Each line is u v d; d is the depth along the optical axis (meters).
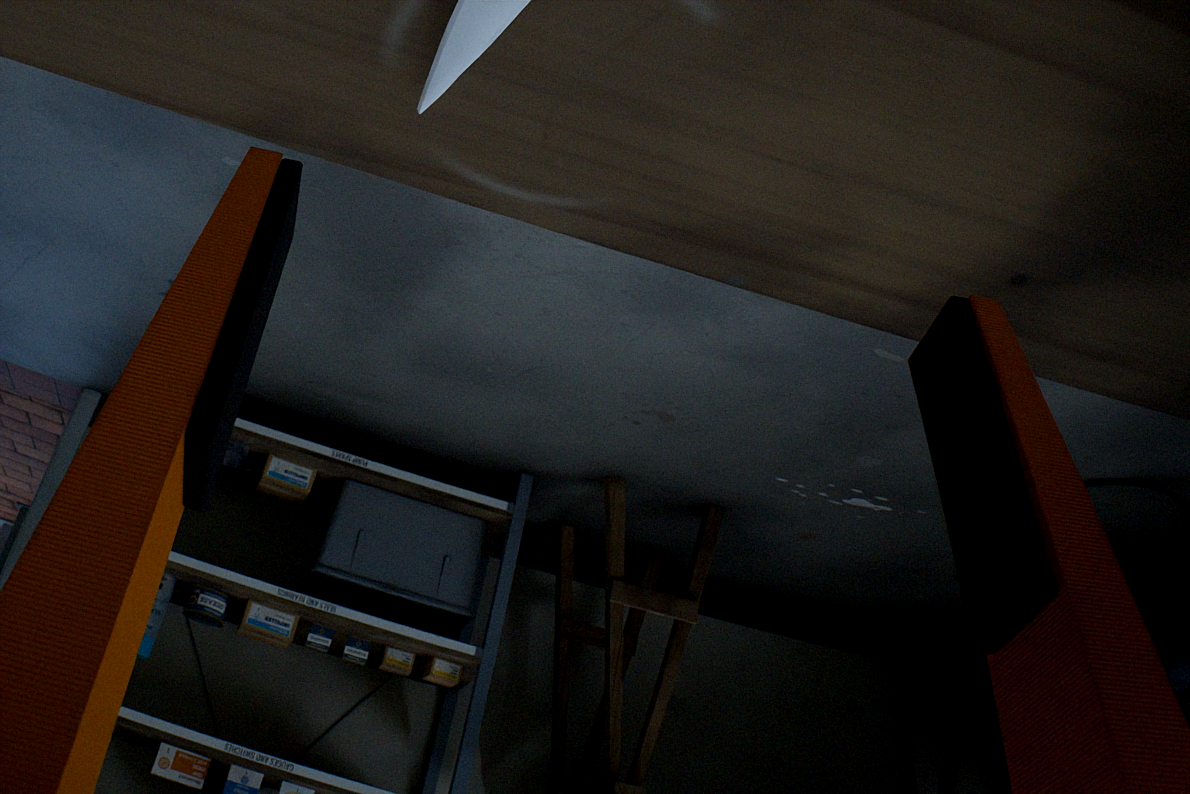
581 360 2.181
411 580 2.535
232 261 0.090
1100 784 0.064
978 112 0.224
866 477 2.272
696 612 2.378
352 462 2.635
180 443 0.076
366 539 2.582
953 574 2.568
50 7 0.279
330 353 2.445
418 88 0.266
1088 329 0.269
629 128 0.257
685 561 2.892
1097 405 1.856
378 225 1.996
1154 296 0.252
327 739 2.586
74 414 2.983
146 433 0.075
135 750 2.498
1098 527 0.079
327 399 2.642
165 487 0.073
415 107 0.272
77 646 0.062
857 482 2.300
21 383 3.161
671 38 0.232
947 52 0.214
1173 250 0.238
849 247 0.269
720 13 0.223
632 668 2.798
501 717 2.678
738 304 1.894
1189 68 0.199
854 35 0.218
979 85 0.218
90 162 2.096
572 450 2.514
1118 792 0.062
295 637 2.653
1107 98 0.211
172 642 2.671
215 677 2.636
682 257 0.290
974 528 0.085
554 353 2.187
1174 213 0.229
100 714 0.064
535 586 2.902
